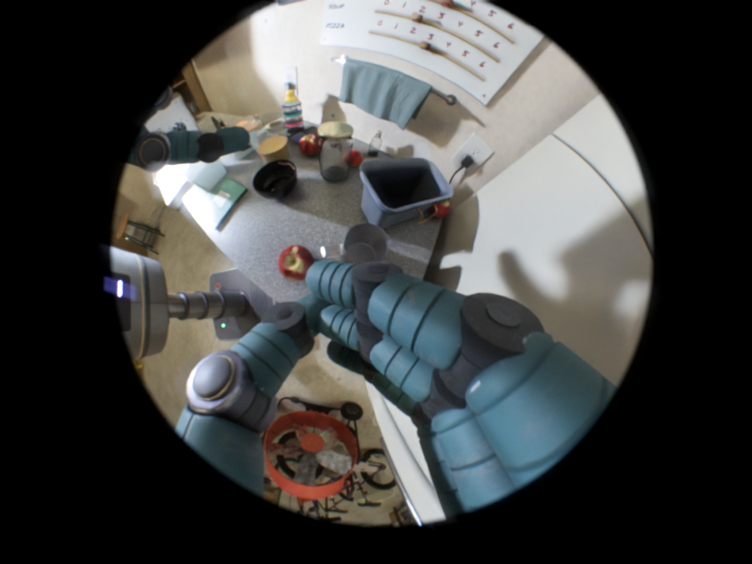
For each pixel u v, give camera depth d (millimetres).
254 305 656
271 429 318
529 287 125
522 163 202
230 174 259
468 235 335
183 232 642
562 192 99
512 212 207
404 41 99
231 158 268
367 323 60
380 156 444
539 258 124
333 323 78
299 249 231
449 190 289
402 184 345
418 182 352
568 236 85
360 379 938
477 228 308
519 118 153
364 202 312
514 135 197
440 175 294
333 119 393
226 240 225
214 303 368
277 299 242
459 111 231
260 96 285
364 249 330
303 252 233
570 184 83
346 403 798
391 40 102
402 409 53
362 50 140
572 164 74
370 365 78
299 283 267
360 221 348
